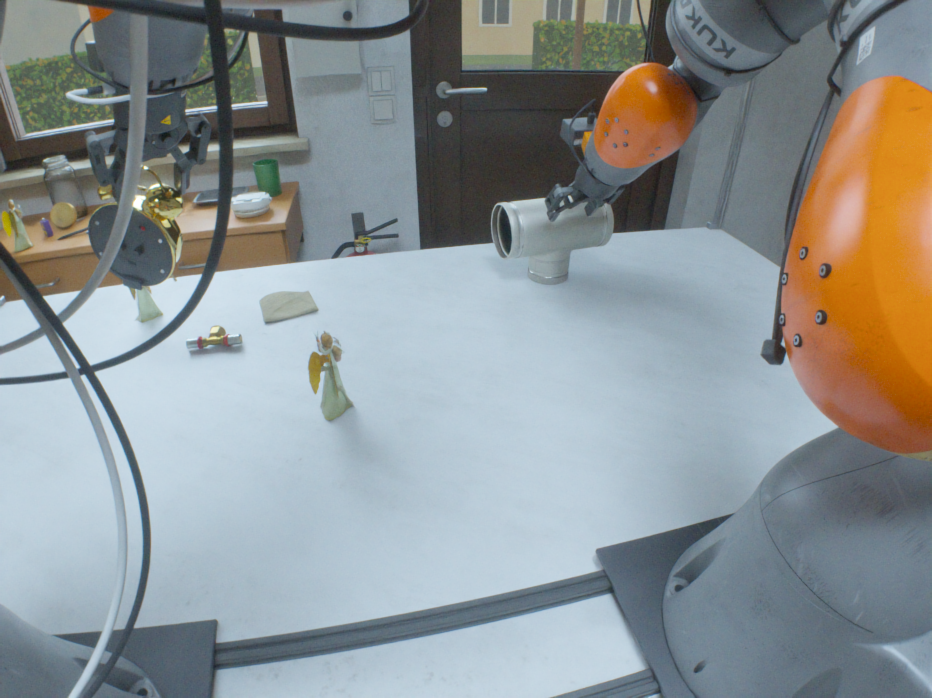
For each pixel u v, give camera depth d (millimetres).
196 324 957
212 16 113
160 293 1063
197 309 1004
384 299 1035
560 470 664
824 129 1785
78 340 910
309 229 1640
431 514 606
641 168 740
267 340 911
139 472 229
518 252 1011
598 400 780
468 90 1553
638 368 847
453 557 558
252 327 947
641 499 624
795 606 330
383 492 633
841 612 303
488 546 570
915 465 299
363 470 662
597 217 1025
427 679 448
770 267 1182
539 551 565
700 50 516
